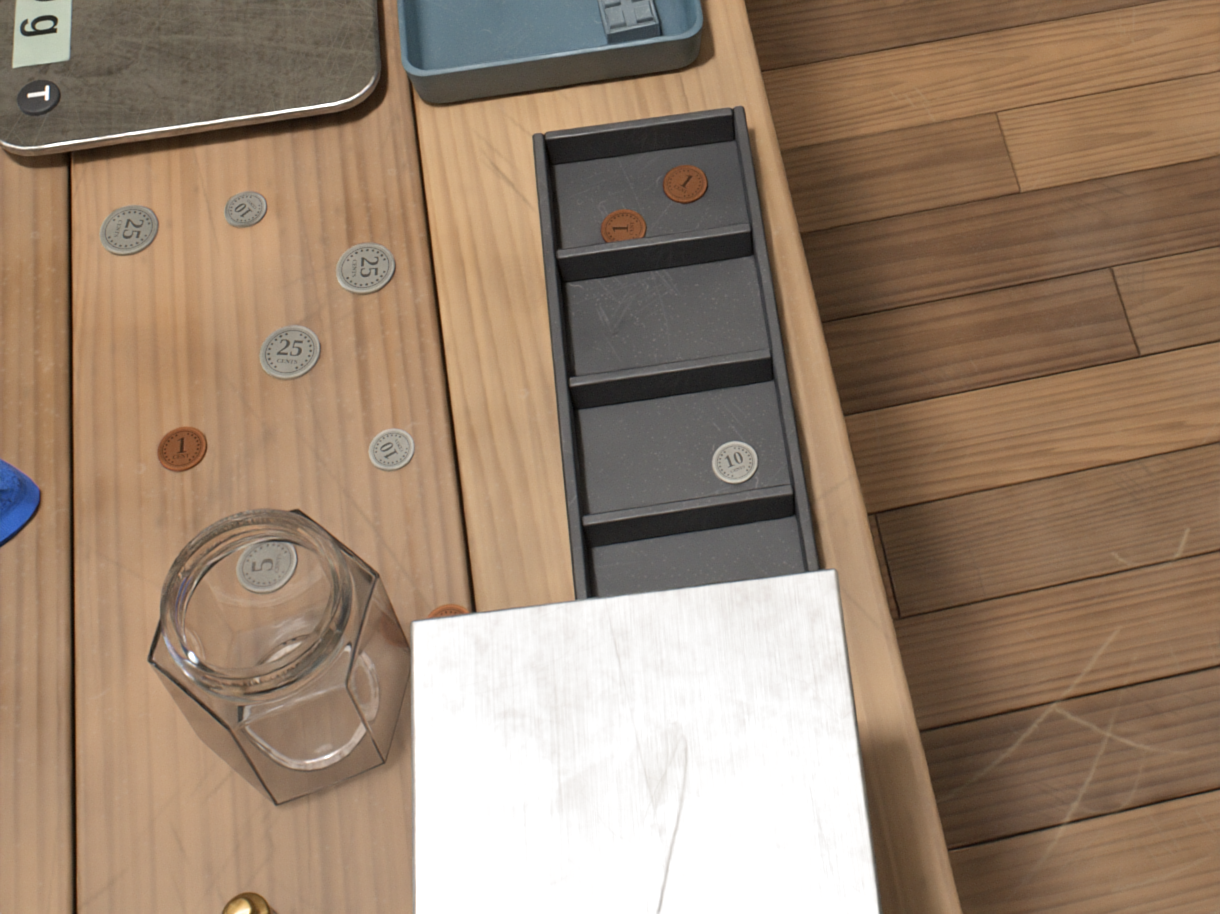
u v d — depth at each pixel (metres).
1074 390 1.722
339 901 0.776
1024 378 1.729
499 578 0.848
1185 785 1.538
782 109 1.881
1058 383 1.725
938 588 1.624
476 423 0.887
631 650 0.671
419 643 0.672
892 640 0.834
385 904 0.775
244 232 0.941
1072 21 1.940
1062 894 1.493
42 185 0.955
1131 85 1.899
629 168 0.957
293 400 0.893
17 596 0.843
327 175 0.959
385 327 0.914
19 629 0.835
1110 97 1.891
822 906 0.626
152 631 0.835
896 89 1.894
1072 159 1.852
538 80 0.975
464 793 0.645
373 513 0.864
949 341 1.747
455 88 0.968
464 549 0.857
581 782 0.647
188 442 0.880
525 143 0.969
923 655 1.593
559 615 0.678
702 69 0.994
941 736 1.557
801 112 1.880
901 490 1.670
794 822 0.641
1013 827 1.520
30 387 0.896
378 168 0.961
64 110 0.957
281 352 0.904
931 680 1.582
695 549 0.851
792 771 0.649
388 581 0.847
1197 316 1.762
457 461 0.892
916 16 1.942
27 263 0.931
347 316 0.917
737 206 0.945
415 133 0.975
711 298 0.918
